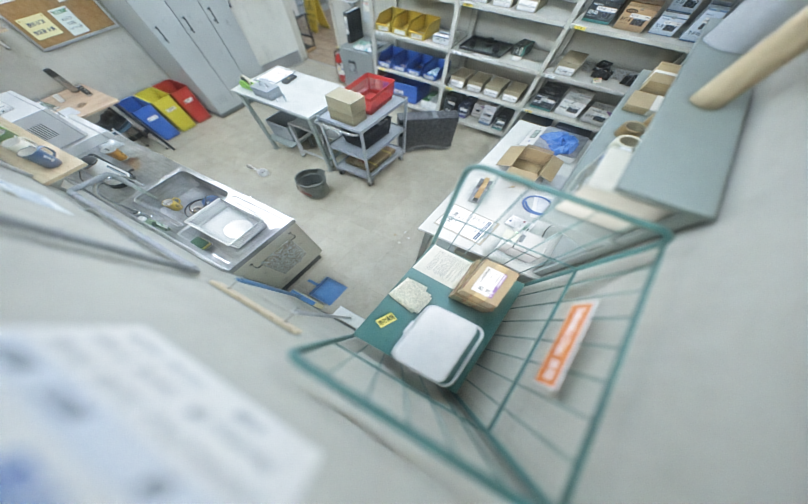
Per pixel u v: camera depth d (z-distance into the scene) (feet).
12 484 0.485
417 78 9.095
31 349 0.805
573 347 2.082
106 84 8.402
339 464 1.049
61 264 1.495
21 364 0.737
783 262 1.387
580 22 5.944
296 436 1.073
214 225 5.053
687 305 1.693
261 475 0.796
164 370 1.043
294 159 9.419
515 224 4.814
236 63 9.585
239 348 1.654
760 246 1.554
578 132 8.366
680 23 5.361
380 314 3.968
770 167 1.899
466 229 4.805
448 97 9.347
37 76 7.271
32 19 6.619
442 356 2.904
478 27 7.917
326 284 7.084
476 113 9.844
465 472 1.269
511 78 8.774
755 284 1.430
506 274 3.512
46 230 1.613
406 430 1.350
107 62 8.118
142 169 5.788
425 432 1.937
